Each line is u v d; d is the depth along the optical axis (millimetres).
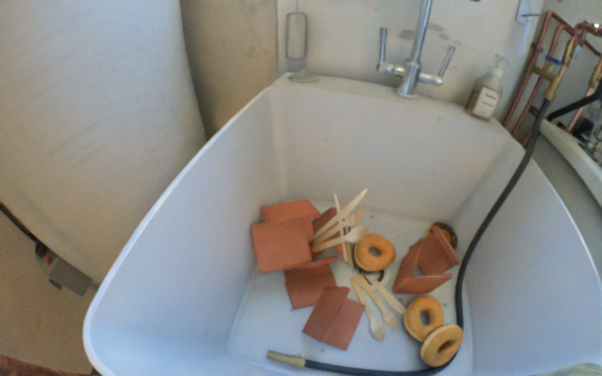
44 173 132
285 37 417
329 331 282
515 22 232
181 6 378
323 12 360
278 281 425
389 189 512
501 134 335
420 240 388
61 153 143
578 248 141
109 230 239
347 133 438
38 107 99
